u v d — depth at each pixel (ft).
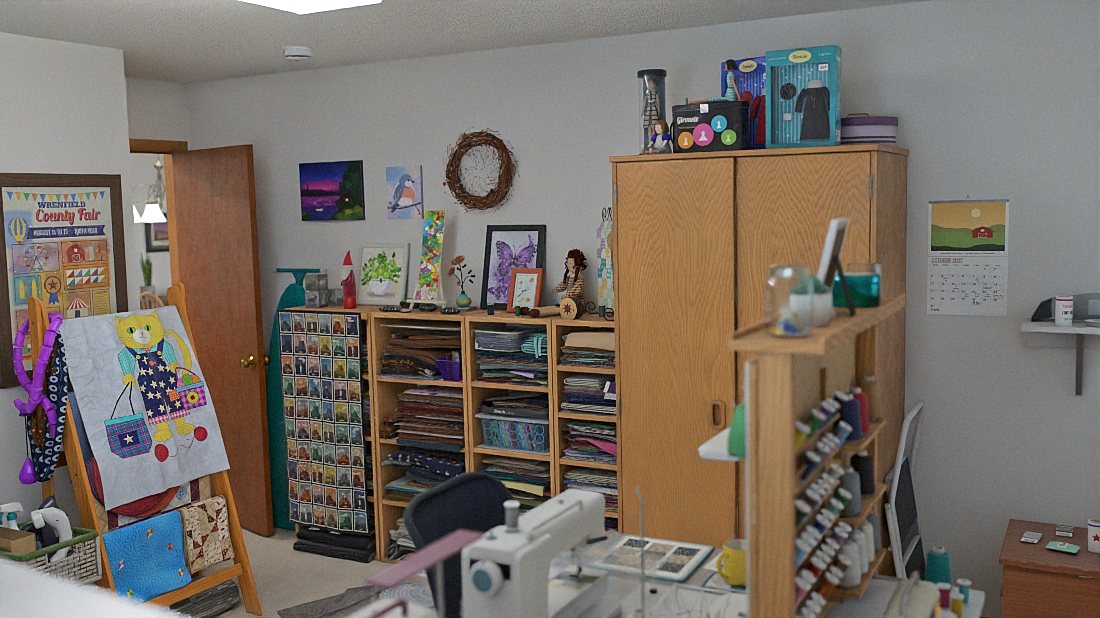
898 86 12.453
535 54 14.857
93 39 13.498
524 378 14.254
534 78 14.906
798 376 6.625
